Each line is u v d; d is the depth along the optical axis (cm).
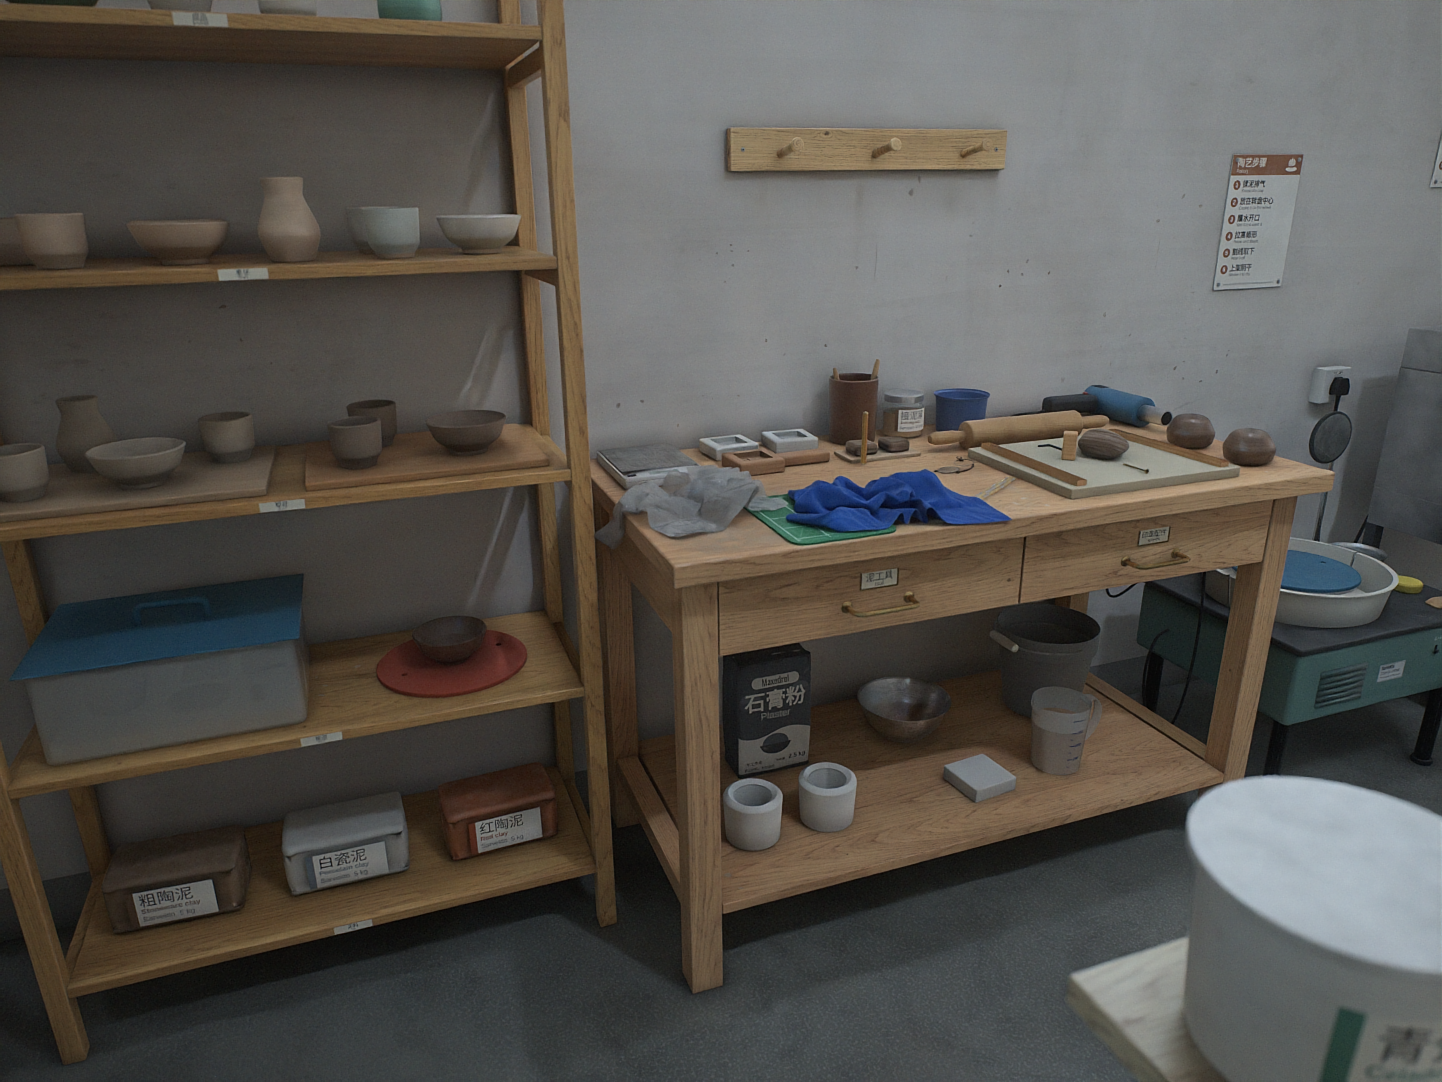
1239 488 169.2
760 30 178.6
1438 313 260.7
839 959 175.5
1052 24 197.7
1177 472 170.8
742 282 192.2
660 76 175.1
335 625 185.6
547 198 175.0
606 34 170.0
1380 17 224.7
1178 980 70.7
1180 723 250.8
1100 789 194.2
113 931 163.4
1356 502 272.6
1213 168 221.8
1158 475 169.2
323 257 148.5
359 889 173.7
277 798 192.3
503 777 188.4
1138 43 205.6
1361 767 230.8
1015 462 178.4
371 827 174.1
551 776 206.6
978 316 212.8
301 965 175.8
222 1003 167.8
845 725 218.7
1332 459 243.3
